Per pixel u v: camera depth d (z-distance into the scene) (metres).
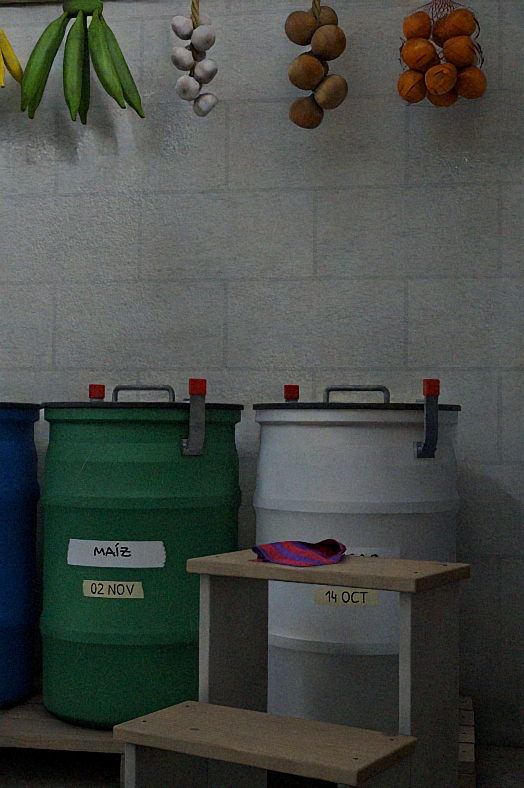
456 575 1.749
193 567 1.825
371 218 2.514
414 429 2.084
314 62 2.343
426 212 2.494
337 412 2.055
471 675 2.448
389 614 2.047
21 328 2.643
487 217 2.472
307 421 2.078
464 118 2.486
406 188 2.503
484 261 2.470
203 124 2.585
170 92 2.600
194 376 2.571
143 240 2.600
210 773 1.826
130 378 2.596
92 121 2.629
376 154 2.516
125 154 2.614
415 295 2.493
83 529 2.141
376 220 2.512
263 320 2.548
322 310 2.526
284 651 2.094
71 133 2.637
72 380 2.619
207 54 2.588
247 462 2.544
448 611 1.760
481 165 2.477
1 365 2.649
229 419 2.232
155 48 2.609
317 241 2.533
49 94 2.649
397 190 2.506
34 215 2.646
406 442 2.075
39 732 2.118
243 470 2.545
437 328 2.483
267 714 1.745
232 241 2.565
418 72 2.350
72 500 2.149
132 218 2.606
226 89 2.578
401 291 2.498
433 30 2.387
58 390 2.624
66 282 2.628
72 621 2.148
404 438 2.074
